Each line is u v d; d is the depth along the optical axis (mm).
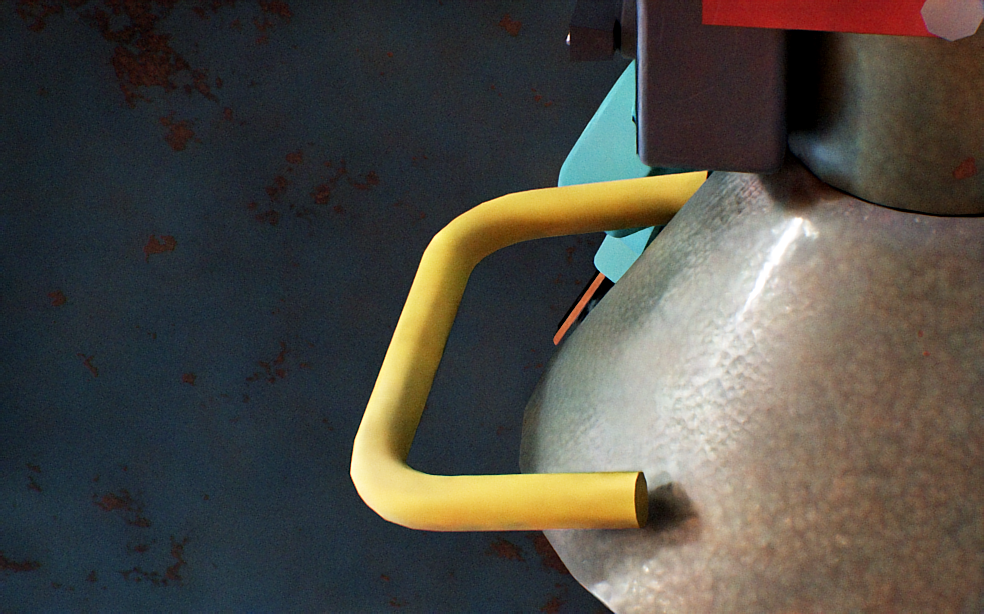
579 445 931
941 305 854
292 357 2062
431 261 1017
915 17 809
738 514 875
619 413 918
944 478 854
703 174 1032
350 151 1957
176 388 2096
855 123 856
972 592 853
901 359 857
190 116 1964
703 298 900
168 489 2149
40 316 2081
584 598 2137
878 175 859
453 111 1926
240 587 2190
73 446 2143
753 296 883
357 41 1909
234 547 2169
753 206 893
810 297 869
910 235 858
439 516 899
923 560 854
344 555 2155
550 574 2130
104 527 2181
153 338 2074
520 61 1896
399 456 924
